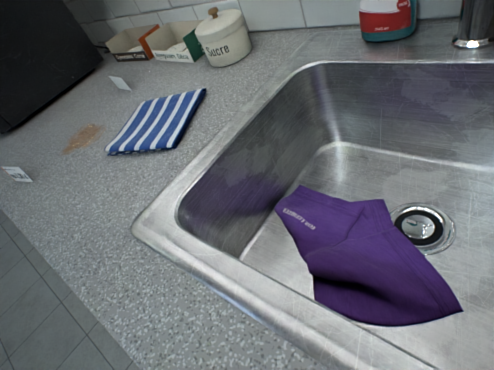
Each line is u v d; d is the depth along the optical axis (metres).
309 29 0.631
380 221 0.478
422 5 0.488
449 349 0.351
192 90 0.632
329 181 0.573
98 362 1.316
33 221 0.514
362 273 0.404
